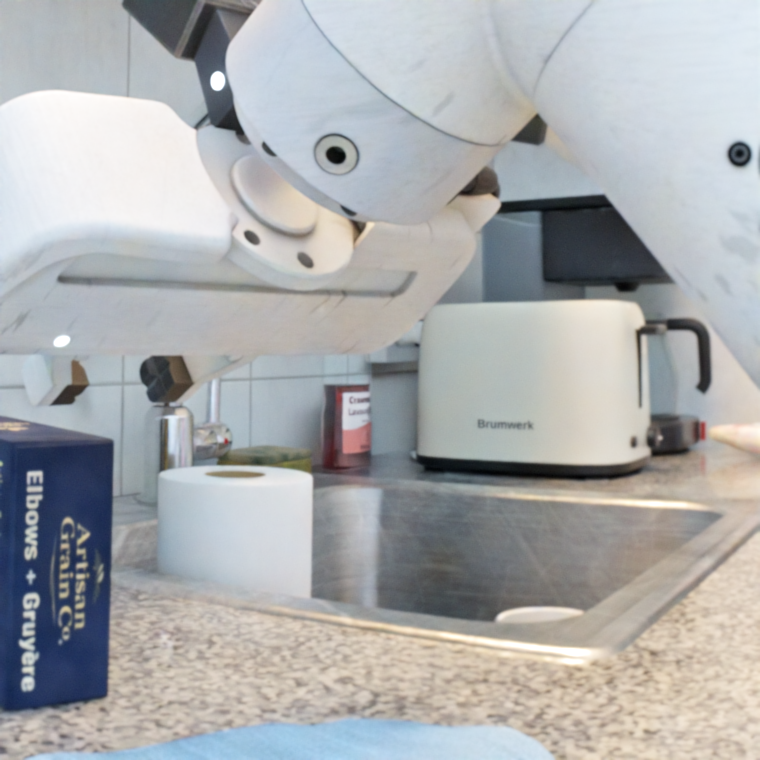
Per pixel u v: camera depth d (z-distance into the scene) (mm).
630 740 348
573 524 922
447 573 986
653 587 573
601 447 1056
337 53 281
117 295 330
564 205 1343
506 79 271
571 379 1079
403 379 1420
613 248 1297
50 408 932
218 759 310
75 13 992
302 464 1080
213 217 312
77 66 989
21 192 292
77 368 391
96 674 414
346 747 313
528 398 1103
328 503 1029
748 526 730
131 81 1045
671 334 1493
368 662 465
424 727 317
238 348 384
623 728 361
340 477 1102
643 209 238
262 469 778
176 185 313
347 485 1048
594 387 1067
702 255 225
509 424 1112
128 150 312
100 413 978
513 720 380
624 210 249
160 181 310
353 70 280
